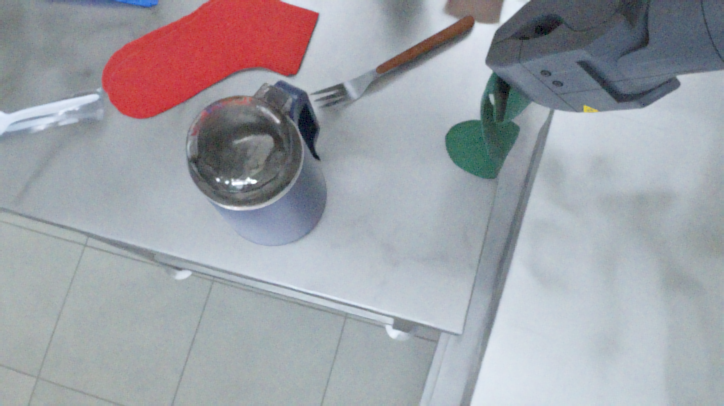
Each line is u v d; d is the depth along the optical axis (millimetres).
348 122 681
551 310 663
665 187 691
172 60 696
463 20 690
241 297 1517
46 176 675
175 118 687
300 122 638
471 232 649
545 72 463
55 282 1537
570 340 655
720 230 678
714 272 668
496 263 1371
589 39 418
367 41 703
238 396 1463
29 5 725
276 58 694
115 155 678
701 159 697
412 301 634
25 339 1506
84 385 1477
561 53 433
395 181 664
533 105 1455
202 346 1492
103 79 696
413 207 657
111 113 690
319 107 660
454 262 642
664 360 648
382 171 667
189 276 1532
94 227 660
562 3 452
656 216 683
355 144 675
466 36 701
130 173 673
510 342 656
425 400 1319
